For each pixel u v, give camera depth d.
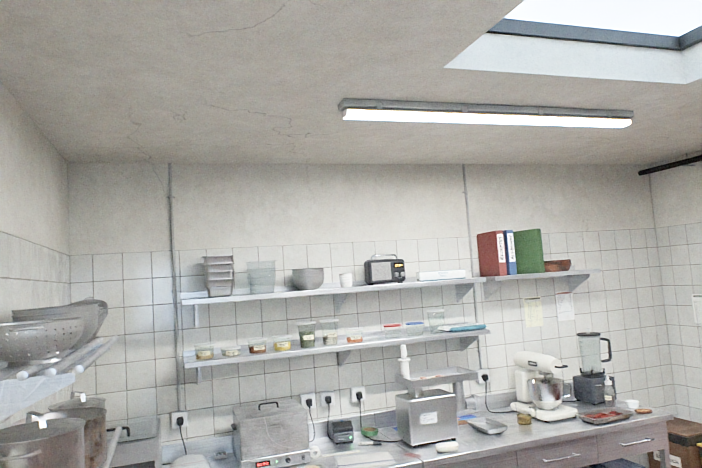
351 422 3.225
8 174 1.892
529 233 3.692
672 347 4.231
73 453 1.437
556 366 3.293
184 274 3.163
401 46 1.792
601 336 4.061
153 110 2.251
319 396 3.336
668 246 4.231
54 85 1.916
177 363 3.079
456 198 3.791
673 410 4.205
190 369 3.119
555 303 3.964
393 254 3.450
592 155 3.845
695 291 4.028
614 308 4.127
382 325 3.519
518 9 2.034
